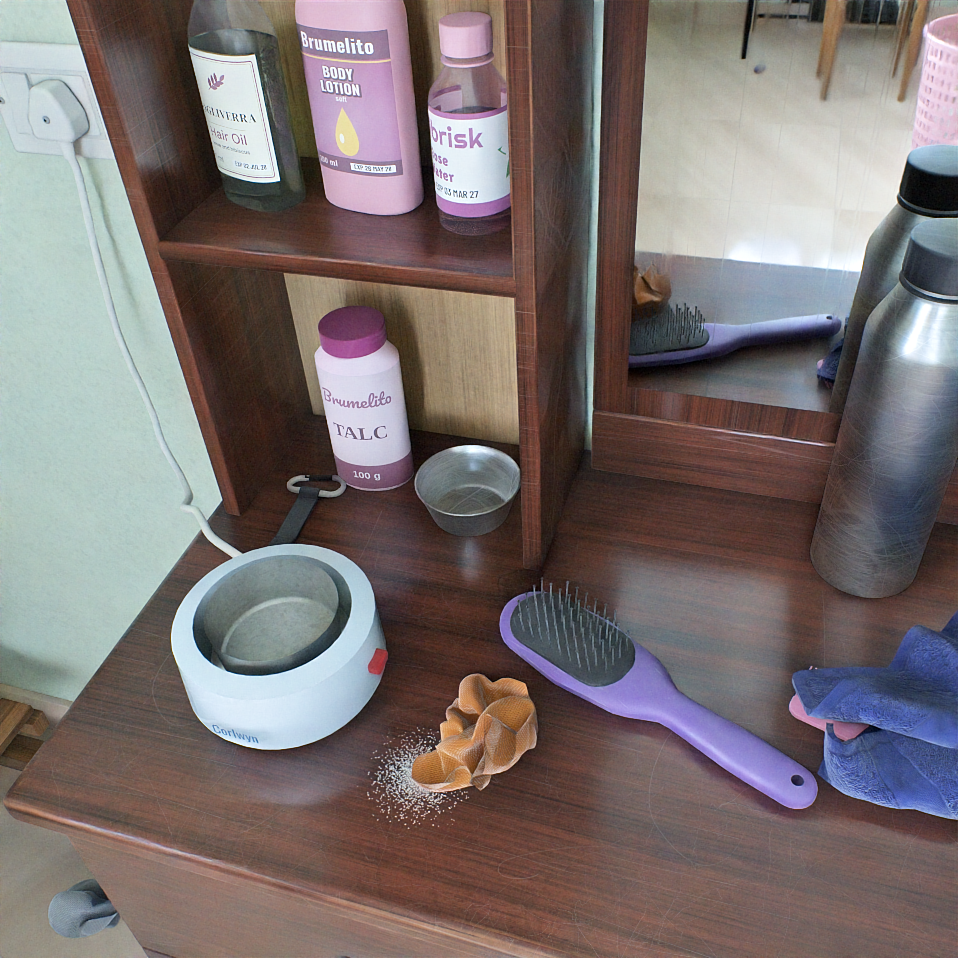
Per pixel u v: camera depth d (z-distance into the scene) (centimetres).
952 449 58.0
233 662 57.7
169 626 68.1
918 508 60.6
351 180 60.4
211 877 56.0
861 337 63.3
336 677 57.2
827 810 54.8
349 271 57.6
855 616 65.3
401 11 54.3
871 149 55.5
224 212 63.1
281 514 76.3
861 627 64.6
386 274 57.0
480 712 58.8
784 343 65.2
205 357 67.8
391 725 60.8
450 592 69.0
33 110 72.7
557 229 57.4
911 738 56.0
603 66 57.2
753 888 51.7
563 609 64.6
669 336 67.5
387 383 71.2
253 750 60.0
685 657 63.5
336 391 71.6
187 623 60.1
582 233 65.0
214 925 65.8
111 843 57.1
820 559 67.2
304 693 56.3
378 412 72.5
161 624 68.3
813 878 51.9
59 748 60.9
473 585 69.4
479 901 52.0
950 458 58.6
